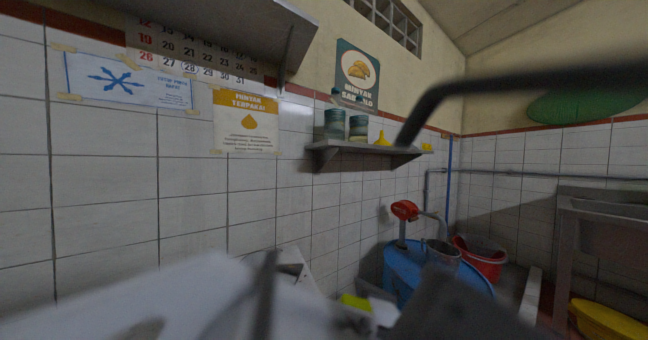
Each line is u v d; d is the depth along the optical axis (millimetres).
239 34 359
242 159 441
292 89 512
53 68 271
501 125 1184
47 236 276
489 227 1239
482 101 1285
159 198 352
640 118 757
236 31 351
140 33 324
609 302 819
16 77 253
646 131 745
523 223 1083
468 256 962
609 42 825
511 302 803
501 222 1180
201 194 393
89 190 298
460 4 923
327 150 493
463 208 1395
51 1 267
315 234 590
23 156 260
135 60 322
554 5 920
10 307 260
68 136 283
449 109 1240
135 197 332
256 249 474
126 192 324
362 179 719
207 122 393
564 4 913
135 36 320
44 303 277
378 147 480
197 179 388
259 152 464
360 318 88
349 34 635
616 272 804
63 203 283
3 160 251
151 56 334
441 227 541
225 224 425
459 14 985
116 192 317
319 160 554
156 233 352
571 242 647
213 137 401
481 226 1283
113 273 320
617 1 808
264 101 465
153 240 350
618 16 805
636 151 764
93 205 302
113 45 306
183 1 286
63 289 288
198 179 389
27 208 264
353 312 89
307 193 562
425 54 987
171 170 361
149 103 336
